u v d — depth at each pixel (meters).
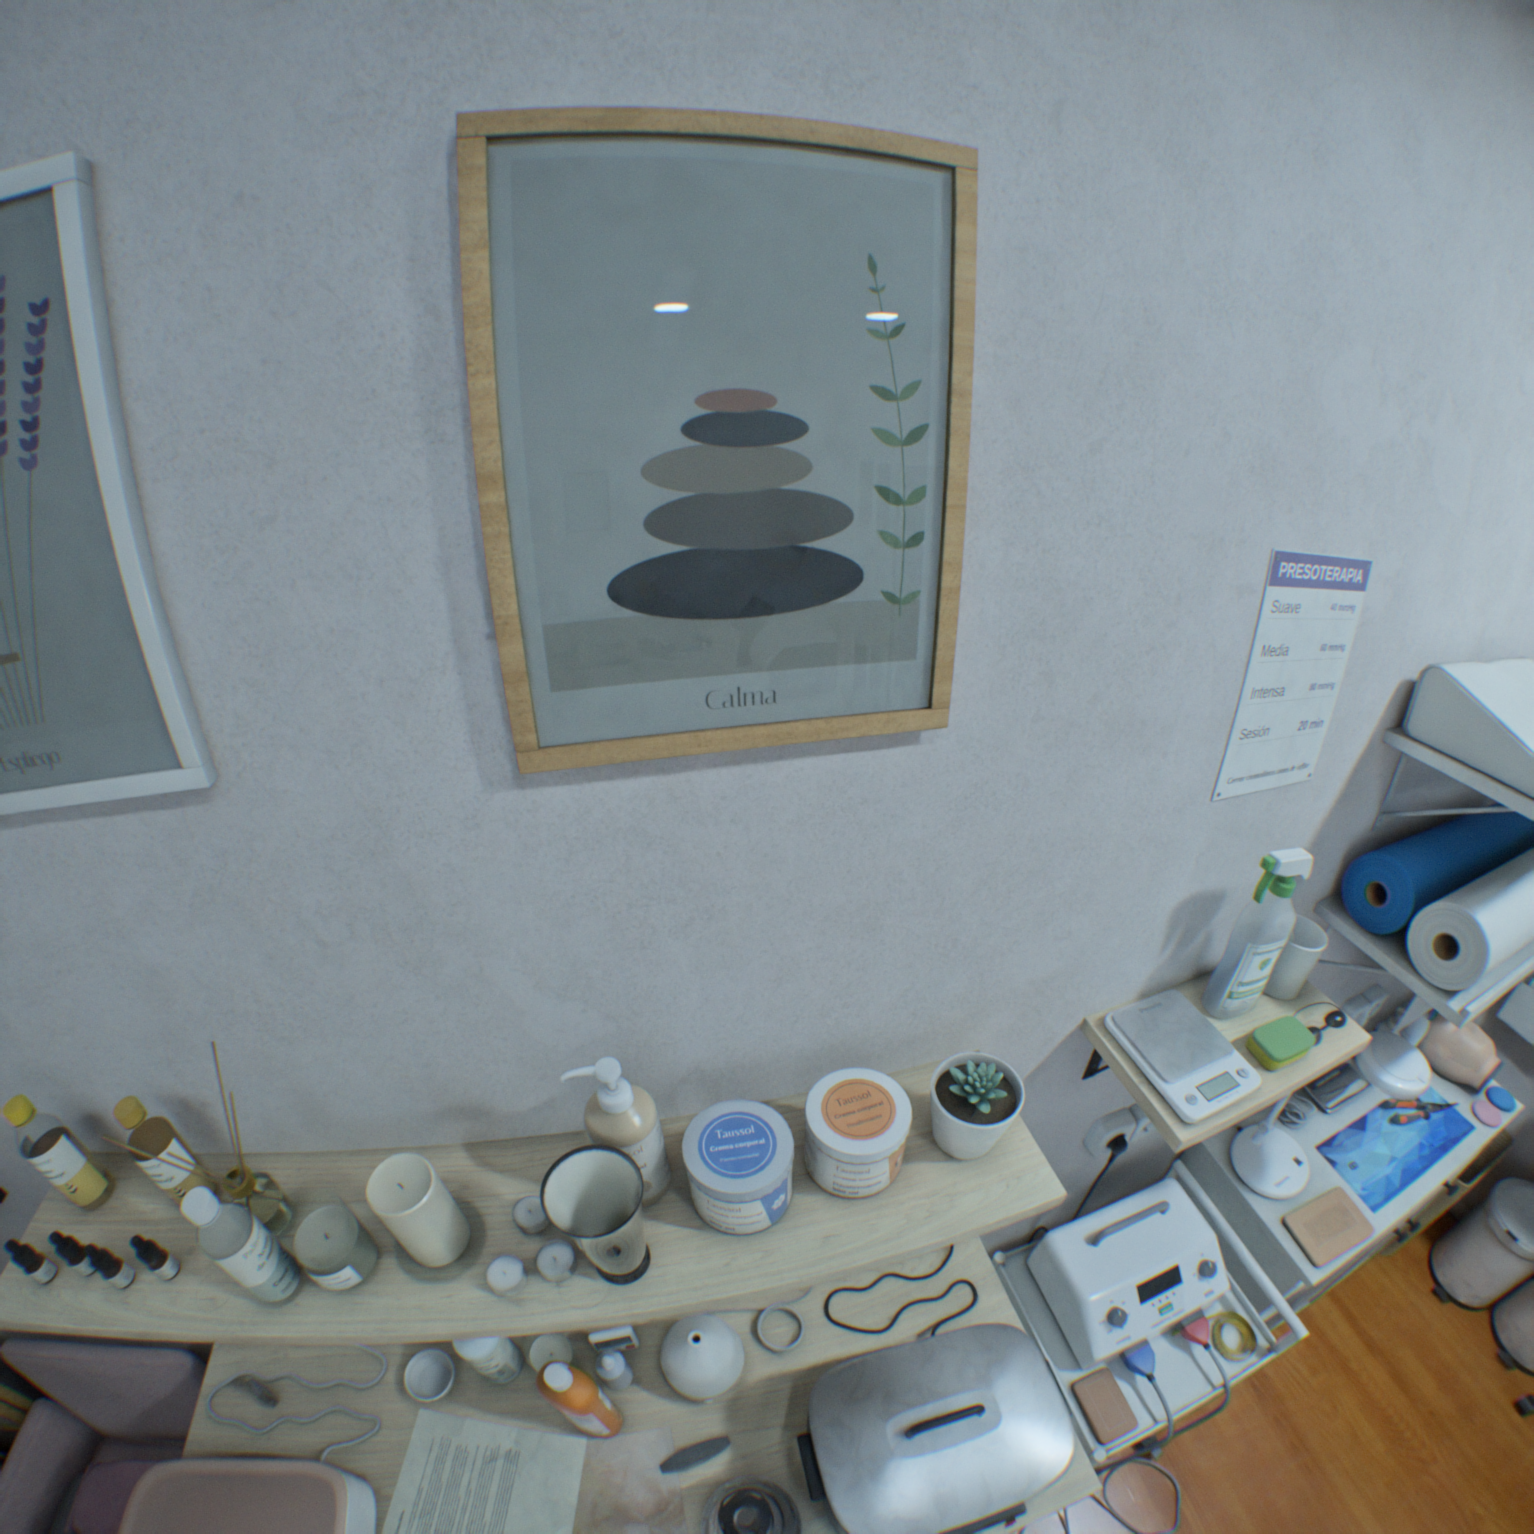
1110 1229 0.946
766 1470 0.683
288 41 0.231
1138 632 0.568
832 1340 0.865
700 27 0.288
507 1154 0.640
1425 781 0.860
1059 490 0.489
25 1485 0.539
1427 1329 1.173
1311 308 0.461
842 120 0.334
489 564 0.399
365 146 0.276
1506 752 0.591
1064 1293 0.918
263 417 0.330
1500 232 0.459
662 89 0.304
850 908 0.621
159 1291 0.422
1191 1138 0.634
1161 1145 1.154
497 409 0.359
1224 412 0.490
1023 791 0.613
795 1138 0.677
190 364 0.300
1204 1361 0.828
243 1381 0.679
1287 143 0.384
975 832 0.619
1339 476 0.551
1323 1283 1.045
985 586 0.511
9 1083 0.466
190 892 0.447
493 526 0.389
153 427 0.308
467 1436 0.686
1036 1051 0.825
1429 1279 1.297
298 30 0.230
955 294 0.389
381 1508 0.571
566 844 0.519
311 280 0.304
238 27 0.217
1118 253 0.410
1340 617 0.633
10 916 0.402
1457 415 0.557
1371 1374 1.120
